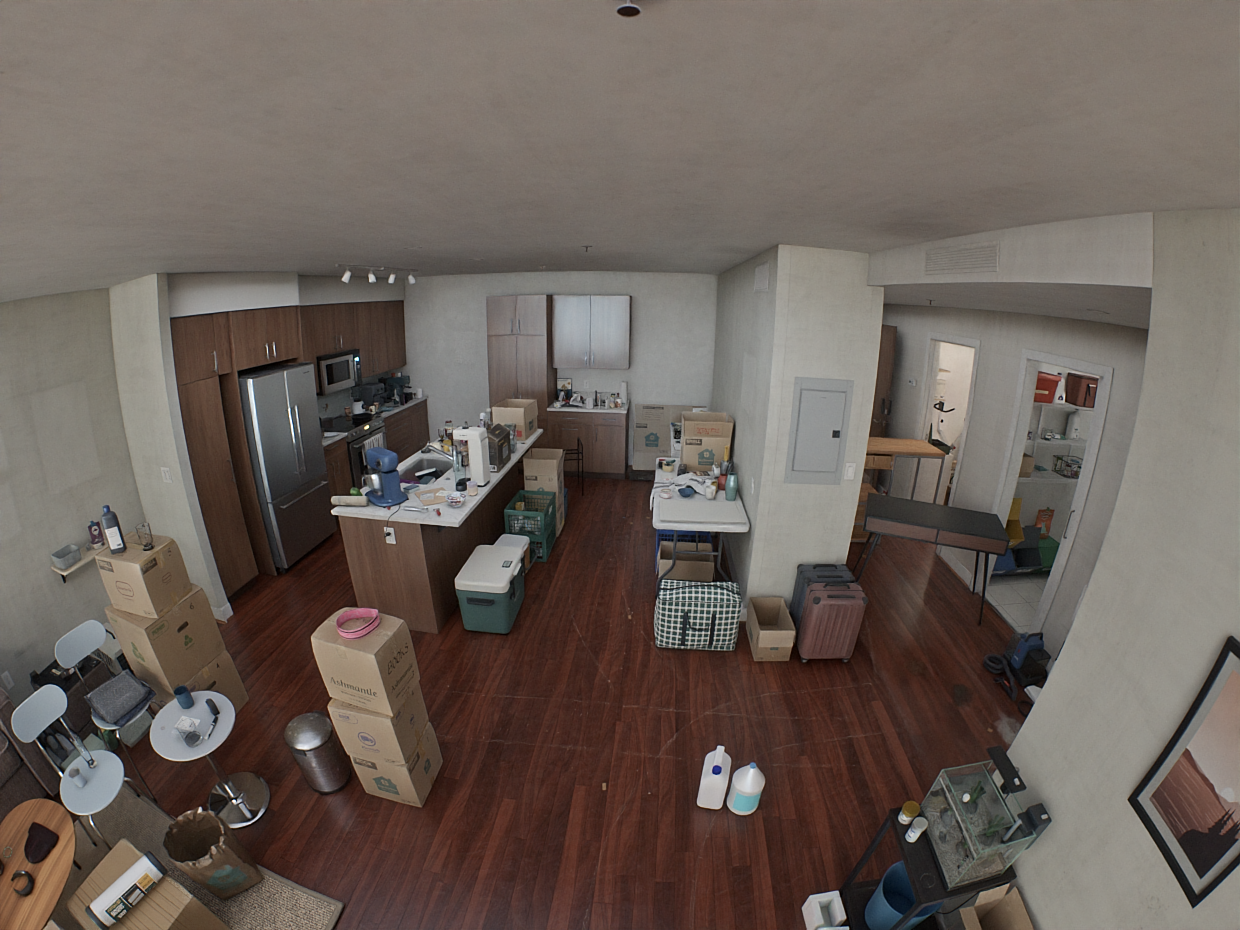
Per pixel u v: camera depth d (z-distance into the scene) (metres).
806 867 1.651
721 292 5.695
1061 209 0.991
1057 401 3.492
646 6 0.479
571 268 5.666
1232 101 0.205
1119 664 0.834
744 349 4.018
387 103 0.734
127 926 0.633
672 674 2.982
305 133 0.798
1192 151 0.383
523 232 2.613
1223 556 0.558
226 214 1.325
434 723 2.471
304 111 0.689
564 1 0.466
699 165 1.242
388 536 3.057
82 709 1.573
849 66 0.577
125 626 1.703
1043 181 0.835
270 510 3.584
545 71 0.674
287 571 3.802
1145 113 0.373
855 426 3.043
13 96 0.209
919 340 4.937
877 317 2.833
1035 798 0.999
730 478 3.775
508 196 1.662
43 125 0.325
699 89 0.740
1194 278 0.628
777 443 3.118
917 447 4.516
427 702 2.624
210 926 0.926
